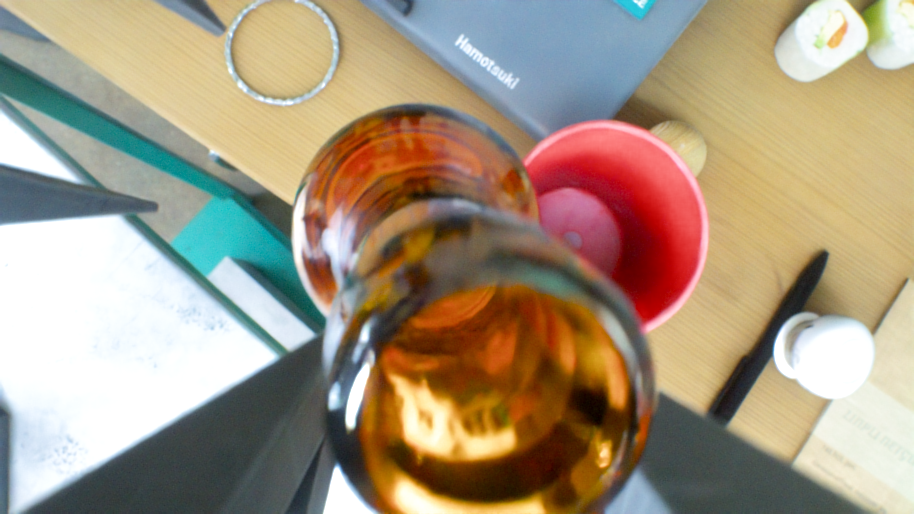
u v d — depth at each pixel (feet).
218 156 3.252
